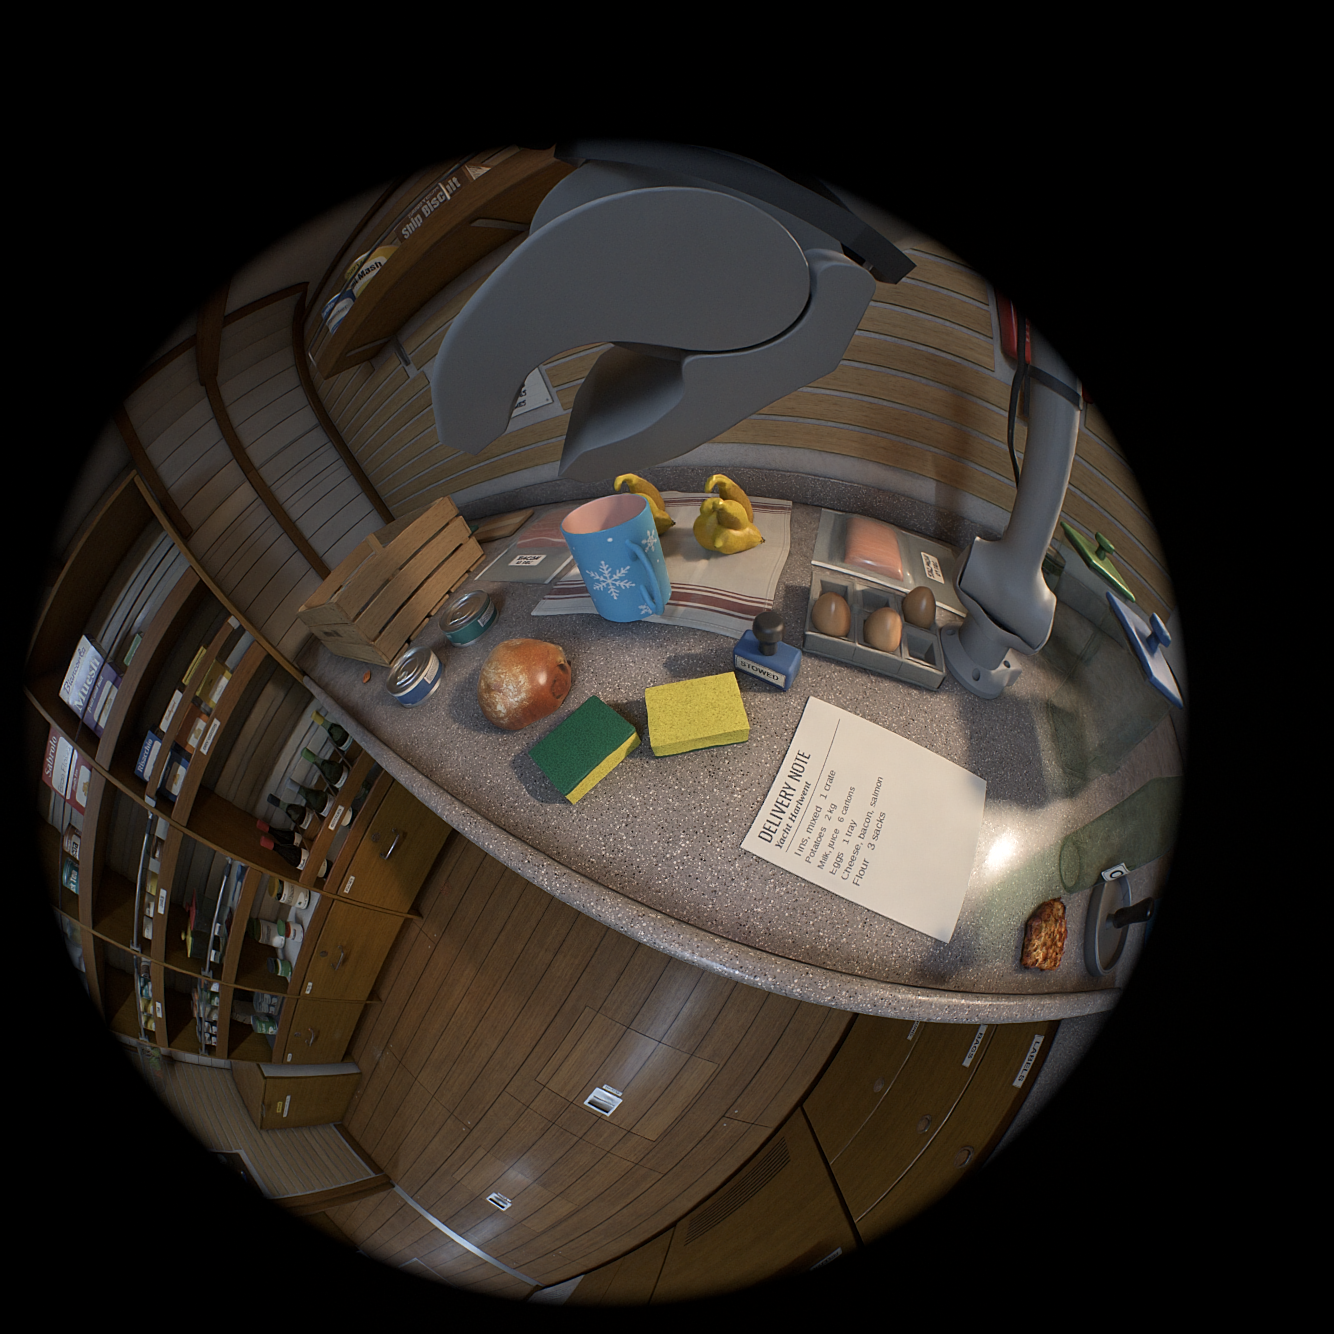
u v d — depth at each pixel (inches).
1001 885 4.65
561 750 11.79
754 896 8.32
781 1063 22.98
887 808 7.98
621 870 9.95
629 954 37.93
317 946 29.45
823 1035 23.28
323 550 32.74
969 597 6.93
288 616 31.40
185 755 15.90
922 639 9.41
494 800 12.64
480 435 3.11
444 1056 32.42
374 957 38.72
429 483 31.28
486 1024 35.47
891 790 8.19
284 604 30.28
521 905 45.52
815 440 13.51
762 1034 26.52
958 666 8.61
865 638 10.26
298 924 29.81
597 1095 26.98
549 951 40.67
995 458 5.33
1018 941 3.13
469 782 13.46
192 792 15.32
